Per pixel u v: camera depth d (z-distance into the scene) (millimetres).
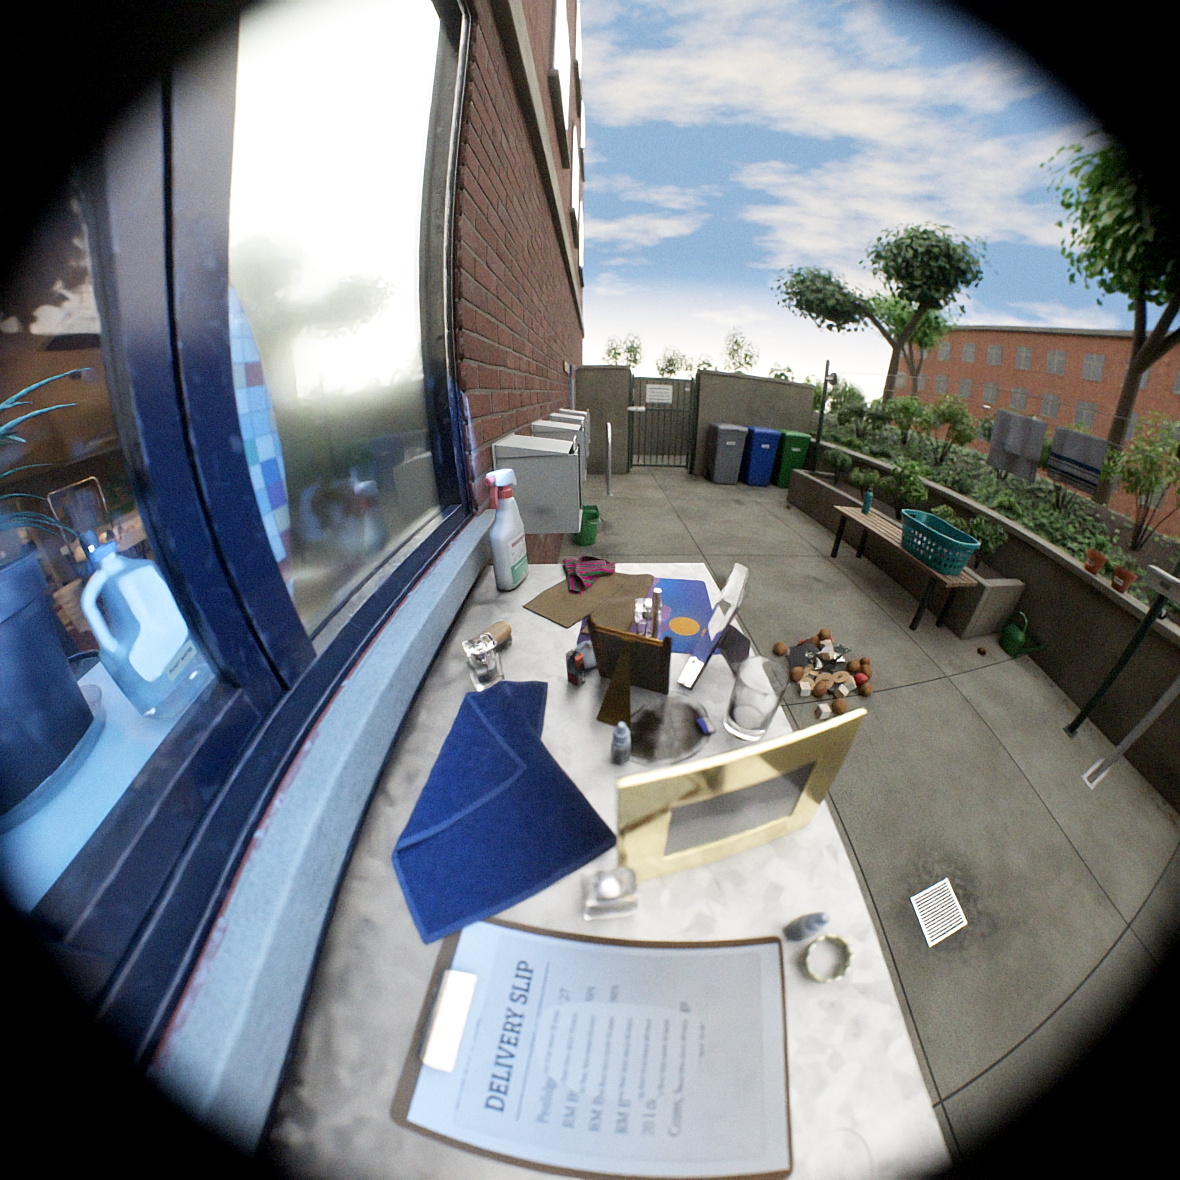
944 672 1592
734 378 4815
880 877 770
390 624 486
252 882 148
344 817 262
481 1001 171
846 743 273
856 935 201
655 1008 174
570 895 277
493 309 871
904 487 2611
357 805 288
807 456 4953
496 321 921
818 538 3359
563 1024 160
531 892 276
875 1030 109
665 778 228
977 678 1499
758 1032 139
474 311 725
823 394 3734
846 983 160
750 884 277
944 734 1228
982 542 1793
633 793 228
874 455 3873
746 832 296
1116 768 611
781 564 2817
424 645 496
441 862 292
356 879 254
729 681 544
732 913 252
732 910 255
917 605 2240
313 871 195
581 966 211
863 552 3008
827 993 157
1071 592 1207
